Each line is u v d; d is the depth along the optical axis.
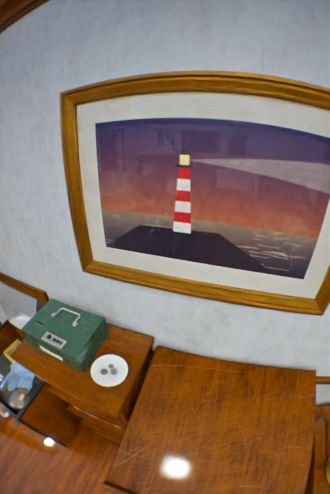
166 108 0.372
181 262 0.536
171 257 0.537
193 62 0.328
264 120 0.332
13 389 0.859
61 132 0.433
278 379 0.584
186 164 0.418
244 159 0.380
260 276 0.490
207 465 0.403
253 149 0.365
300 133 0.321
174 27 0.292
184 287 0.555
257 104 0.321
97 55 0.356
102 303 0.751
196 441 0.465
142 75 0.330
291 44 0.249
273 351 0.630
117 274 0.602
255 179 0.392
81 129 0.439
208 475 0.377
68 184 0.499
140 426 0.508
